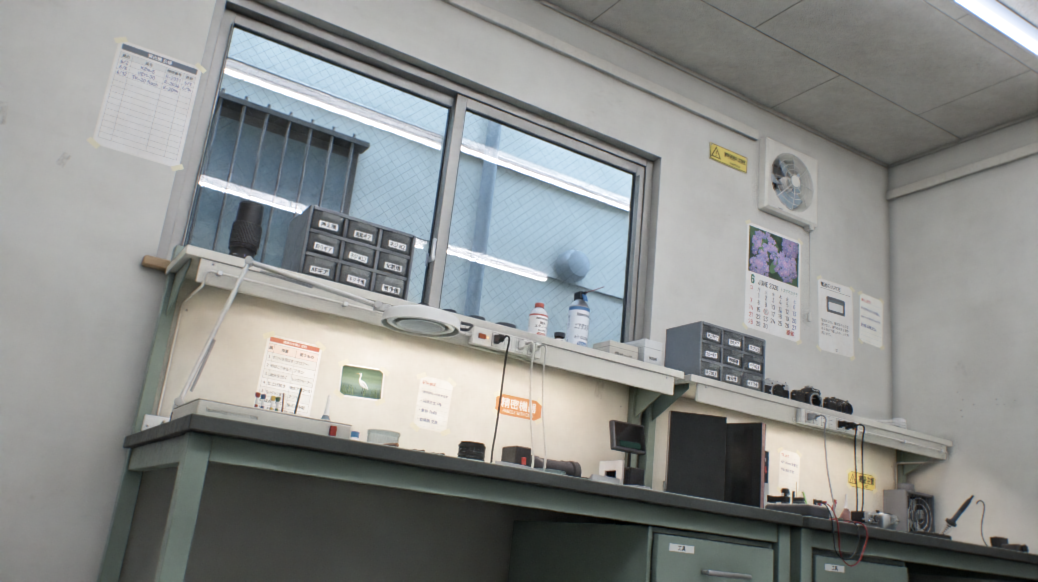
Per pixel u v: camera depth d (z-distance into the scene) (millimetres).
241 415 1642
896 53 3136
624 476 2574
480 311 3771
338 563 2309
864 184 3844
